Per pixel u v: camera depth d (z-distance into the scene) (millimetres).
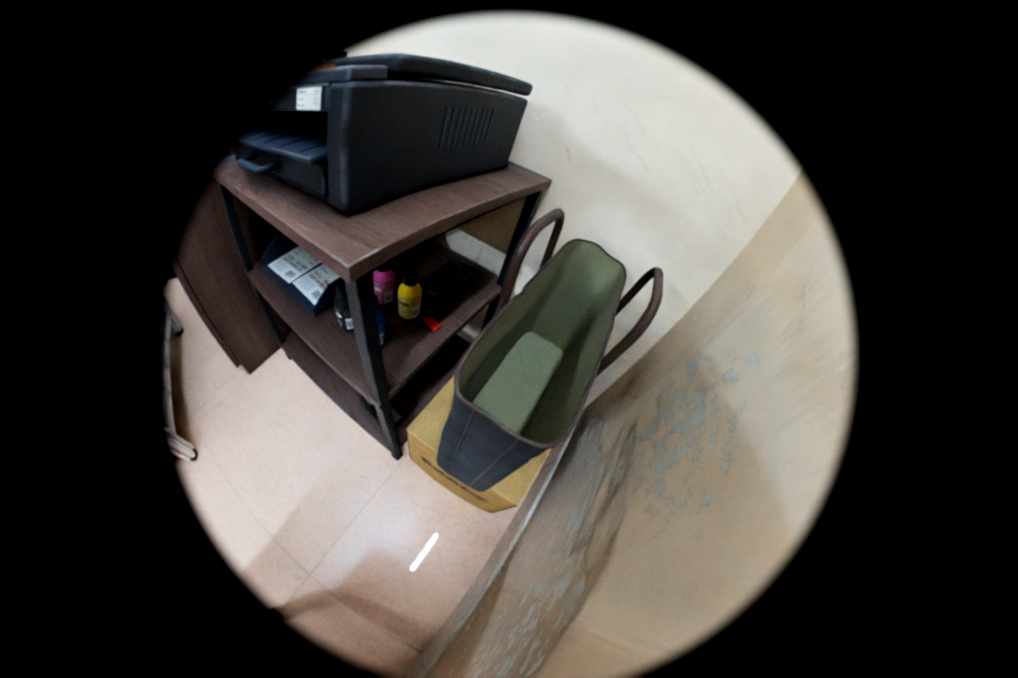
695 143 278
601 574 230
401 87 148
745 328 255
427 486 650
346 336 431
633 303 518
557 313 601
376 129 165
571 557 306
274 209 195
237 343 544
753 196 276
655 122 288
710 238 360
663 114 272
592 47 238
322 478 571
